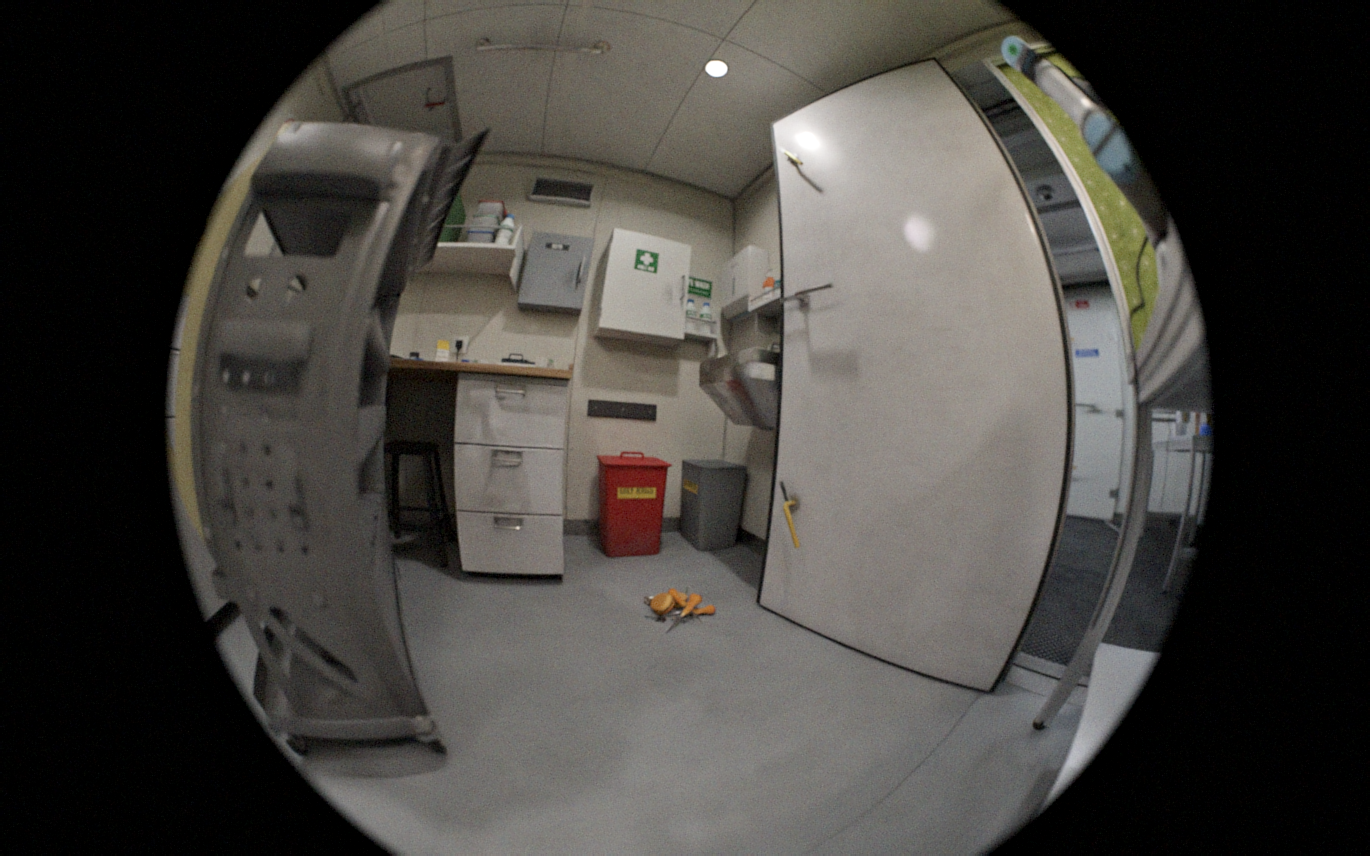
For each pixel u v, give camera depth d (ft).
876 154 2.199
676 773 1.130
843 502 2.663
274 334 0.400
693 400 5.991
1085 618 1.137
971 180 1.489
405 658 0.983
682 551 4.977
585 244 4.745
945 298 1.930
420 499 4.075
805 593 2.859
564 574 3.725
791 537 3.080
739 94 3.182
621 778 1.045
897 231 2.200
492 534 3.083
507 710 1.386
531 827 0.508
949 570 1.799
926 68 1.274
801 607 2.870
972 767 0.552
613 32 1.904
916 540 2.074
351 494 0.772
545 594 3.148
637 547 4.612
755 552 5.027
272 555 0.391
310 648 0.613
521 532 3.222
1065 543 3.249
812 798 0.839
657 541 4.734
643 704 1.756
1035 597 1.132
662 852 0.514
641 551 4.641
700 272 5.967
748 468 5.462
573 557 4.291
